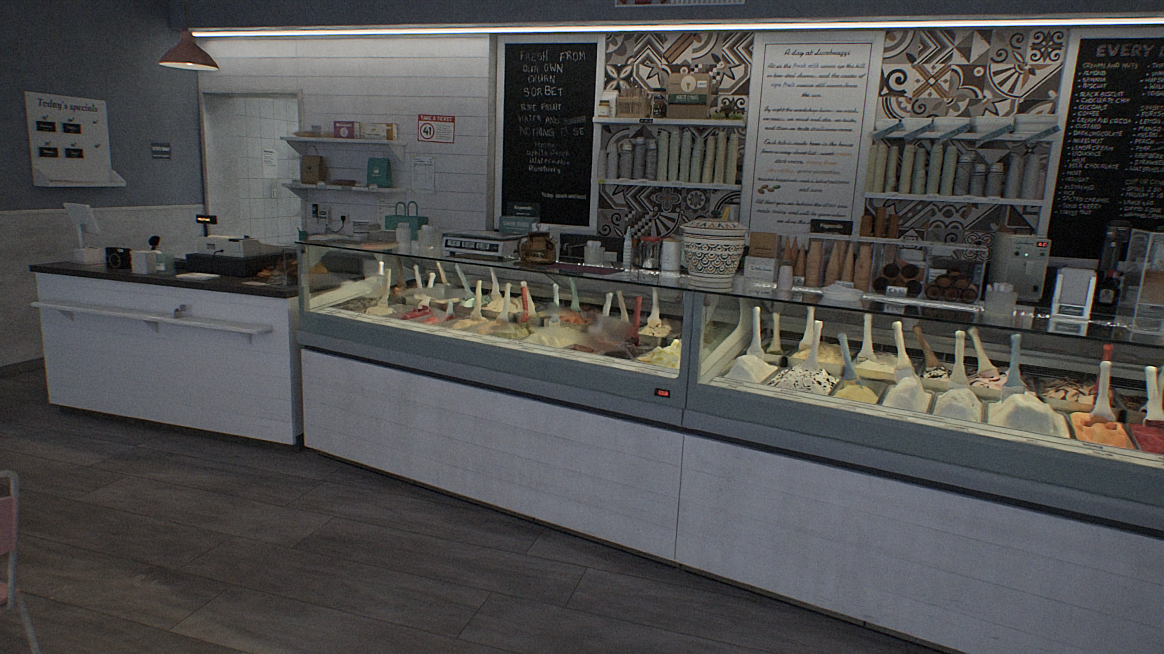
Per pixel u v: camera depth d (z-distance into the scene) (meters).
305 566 2.887
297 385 3.926
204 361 4.014
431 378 3.393
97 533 3.068
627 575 2.926
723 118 5.216
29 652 2.322
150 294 4.041
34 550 2.916
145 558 2.894
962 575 2.376
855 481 2.500
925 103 4.994
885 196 4.954
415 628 2.529
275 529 3.167
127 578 2.752
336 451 3.799
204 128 6.542
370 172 5.923
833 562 2.582
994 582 2.332
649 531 2.936
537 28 5.368
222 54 6.362
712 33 5.314
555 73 5.694
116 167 5.800
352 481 3.681
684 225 2.854
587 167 5.754
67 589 2.666
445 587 2.785
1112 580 2.170
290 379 3.866
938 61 4.926
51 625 2.459
